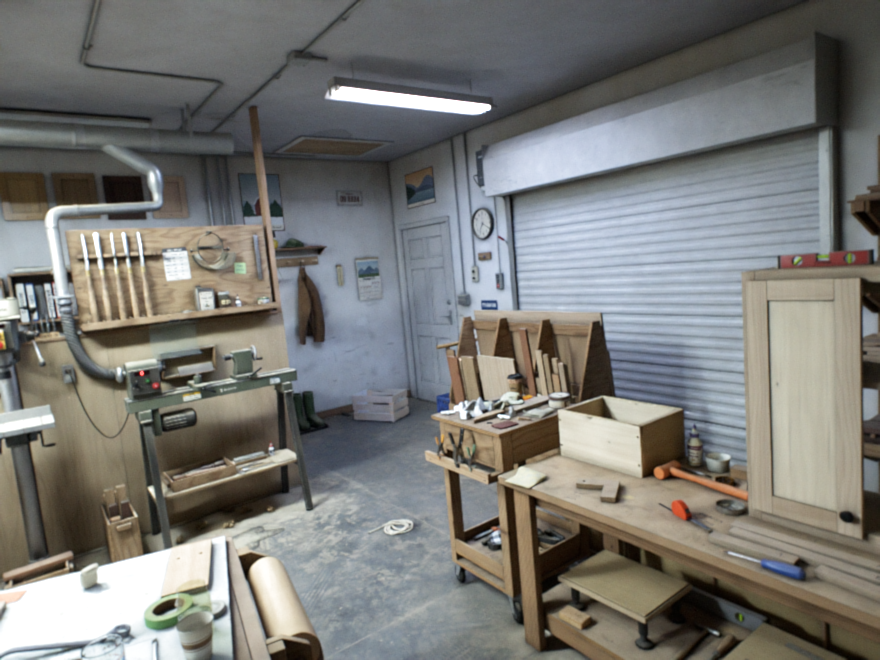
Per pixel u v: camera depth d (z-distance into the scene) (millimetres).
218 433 3972
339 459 4856
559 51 3508
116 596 1600
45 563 3029
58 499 3430
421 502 3826
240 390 3710
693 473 2135
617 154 3814
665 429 2211
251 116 4069
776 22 3219
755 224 3432
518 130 4909
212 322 3920
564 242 4633
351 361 6443
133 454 3661
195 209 5397
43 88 3368
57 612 1547
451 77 3815
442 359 6302
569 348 3729
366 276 6486
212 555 1789
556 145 4218
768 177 3342
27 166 4627
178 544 3529
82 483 3501
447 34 3093
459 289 5875
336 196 6253
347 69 3491
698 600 2227
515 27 3081
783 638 1938
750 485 1756
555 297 4784
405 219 6498
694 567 1712
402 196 6482
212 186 5481
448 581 2851
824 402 1546
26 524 3111
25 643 1421
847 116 3013
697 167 3671
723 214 3576
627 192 4108
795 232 3263
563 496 2034
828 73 2942
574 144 4086
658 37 3424
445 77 3804
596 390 3450
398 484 4179
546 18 3000
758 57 3106
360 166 6419
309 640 1454
